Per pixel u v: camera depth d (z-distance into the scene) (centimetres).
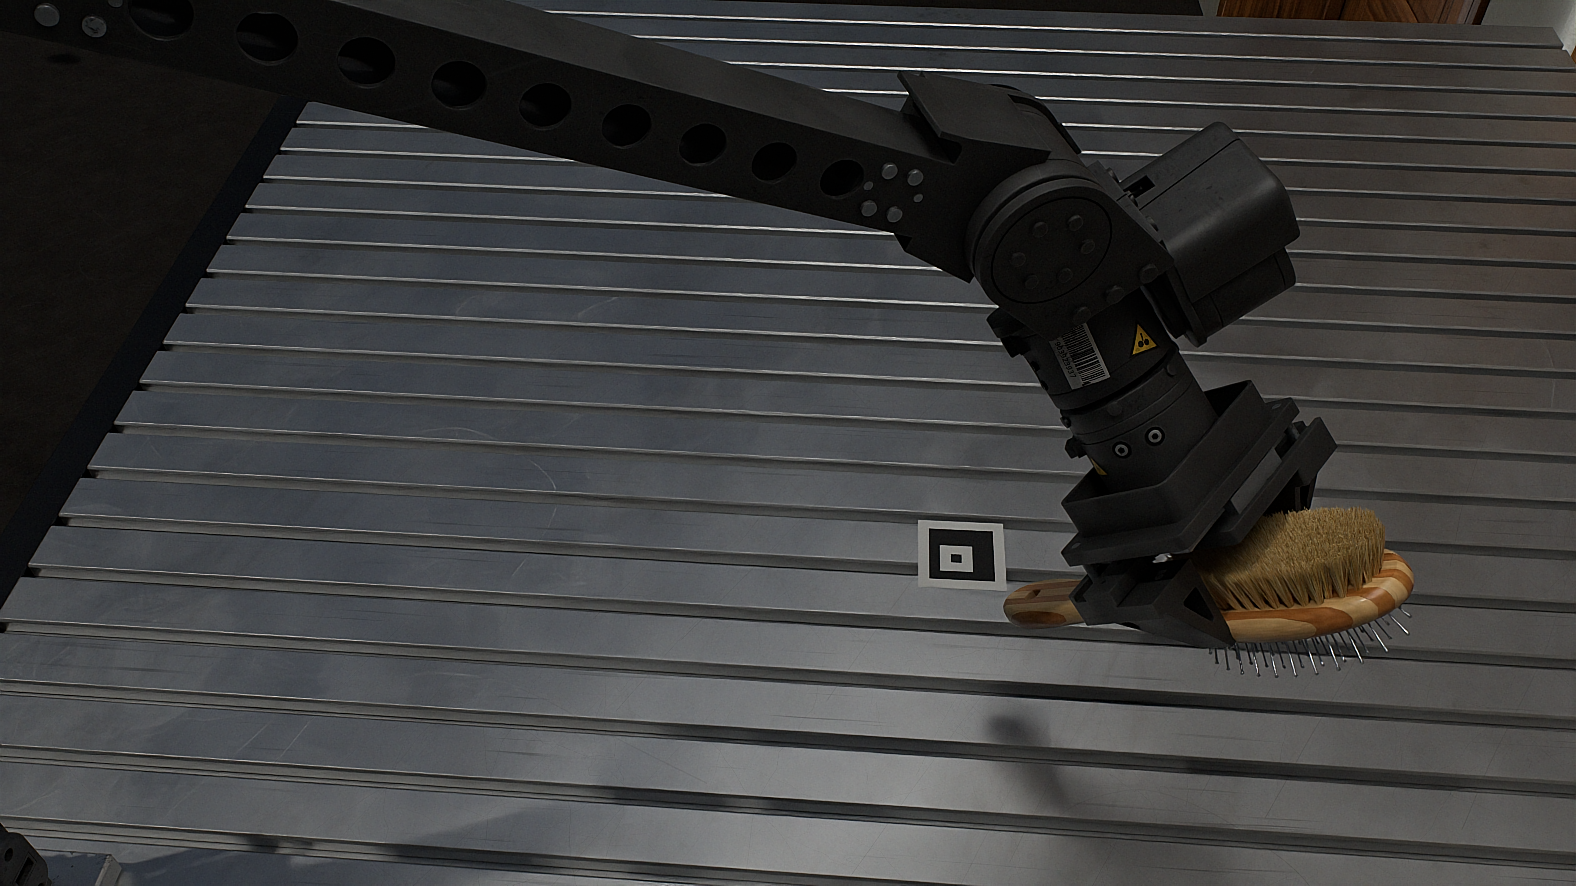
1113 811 72.8
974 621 81.7
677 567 84.8
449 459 91.5
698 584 83.8
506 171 115.2
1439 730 76.1
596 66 40.9
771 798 73.5
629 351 99.0
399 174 115.0
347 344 99.8
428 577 84.4
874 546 85.9
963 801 73.3
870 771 74.6
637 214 110.8
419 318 102.1
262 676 79.3
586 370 98.7
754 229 109.5
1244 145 53.5
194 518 88.0
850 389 96.0
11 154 264.2
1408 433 92.5
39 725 77.1
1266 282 54.9
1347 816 72.5
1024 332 56.6
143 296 233.3
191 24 36.2
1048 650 80.2
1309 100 122.0
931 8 134.4
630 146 43.0
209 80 282.8
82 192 255.0
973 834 71.9
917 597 83.0
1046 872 70.4
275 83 38.0
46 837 72.2
